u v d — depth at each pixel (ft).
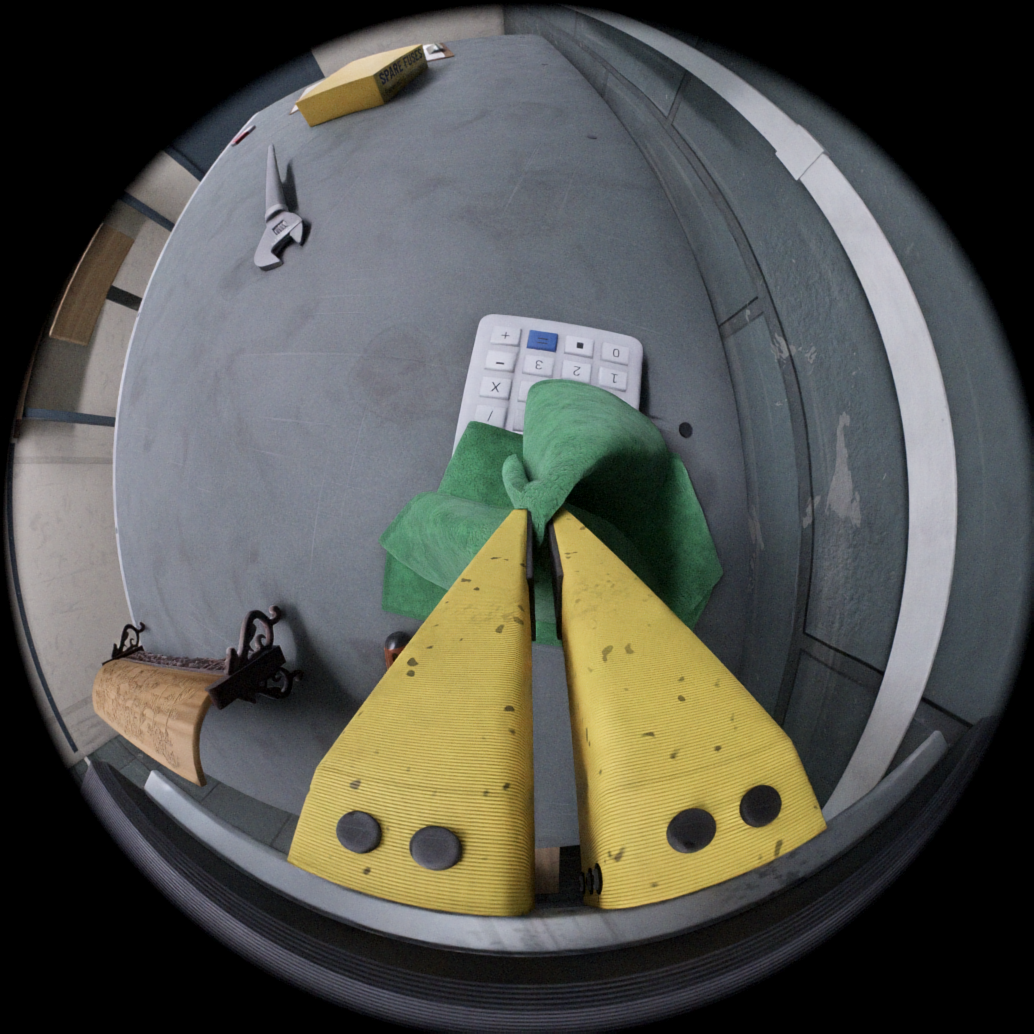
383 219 0.594
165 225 1.636
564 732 0.699
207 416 0.642
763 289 0.425
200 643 0.702
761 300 0.445
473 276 0.614
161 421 0.641
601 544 0.236
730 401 0.631
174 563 0.681
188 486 0.659
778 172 0.215
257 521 0.664
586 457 0.324
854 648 0.328
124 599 2.733
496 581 0.196
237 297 0.609
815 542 0.443
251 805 1.877
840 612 0.373
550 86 0.504
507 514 0.459
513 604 0.173
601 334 0.585
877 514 0.293
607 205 0.587
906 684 0.194
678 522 0.607
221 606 0.687
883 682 0.240
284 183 0.558
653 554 0.612
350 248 0.603
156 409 0.637
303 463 0.652
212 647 0.701
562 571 0.210
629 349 0.586
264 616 0.616
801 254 0.290
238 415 0.642
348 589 0.674
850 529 0.354
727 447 0.640
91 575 2.008
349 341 0.628
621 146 0.555
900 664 0.215
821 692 0.390
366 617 0.679
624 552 0.466
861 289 0.209
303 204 0.578
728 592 0.667
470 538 0.382
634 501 0.507
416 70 0.424
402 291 0.617
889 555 0.270
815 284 0.295
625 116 0.496
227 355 0.626
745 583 0.665
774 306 0.416
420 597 0.666
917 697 0.166
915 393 0.179
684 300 0.612
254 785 0.759
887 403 0.240
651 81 0.264
